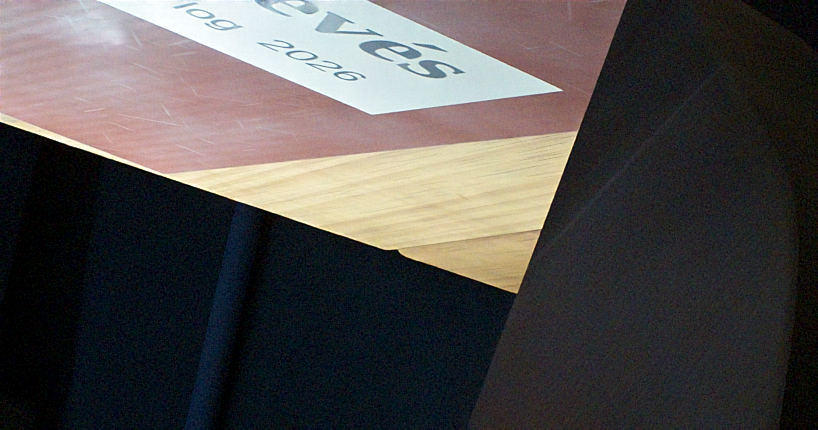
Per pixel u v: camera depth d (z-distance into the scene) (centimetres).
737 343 5.5
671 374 5.8
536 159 49.2
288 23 37.9
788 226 5.8
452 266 62.8
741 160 6.7
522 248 58.5
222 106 44.7
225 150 48.5
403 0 35.5
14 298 137.0
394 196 55.7
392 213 57.7
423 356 91.4
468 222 56.8
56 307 130.1
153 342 116.1
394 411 92.2
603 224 7.9
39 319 132.1
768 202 6.1
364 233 60.9
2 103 48.6
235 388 105.8
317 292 101.4
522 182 51.5
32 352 131.5
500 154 49.4
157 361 114.9
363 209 58.0
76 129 49.5
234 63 41.4
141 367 116.5
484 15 35.4
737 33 9.5
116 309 121.9
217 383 105.2
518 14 35.0
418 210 56.7
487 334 87.7
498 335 87.0
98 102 46.6
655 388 5.9
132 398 116.4
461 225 57.4
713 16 9.6
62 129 49.8
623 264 7.2
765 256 5.8
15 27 42.1
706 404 5.4
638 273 6.9
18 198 125.9
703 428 5.2
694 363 5.7
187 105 45.2
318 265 102.1
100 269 125.7
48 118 49.0
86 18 40.4
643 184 7.8
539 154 48.7
